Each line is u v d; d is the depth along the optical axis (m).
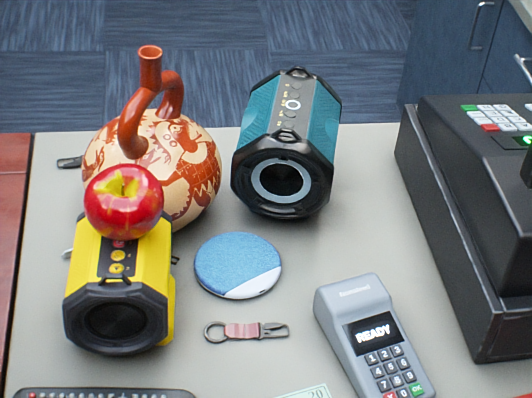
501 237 0.915
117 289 0.841
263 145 1.013
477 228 0.980
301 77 1.124
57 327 0.943
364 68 3.155
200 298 1.002
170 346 0.943
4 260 1.008
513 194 0.920
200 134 1.053
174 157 1.004
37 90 2.793
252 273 1.023
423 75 2.526
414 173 1.164
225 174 1.180
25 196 1.109
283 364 0.944
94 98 2.799
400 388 0.911
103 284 0.844
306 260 1.072
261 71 3.051
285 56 3.148
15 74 2.845
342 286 0.976
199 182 1.019
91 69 2.924
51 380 0.890
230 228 1.099
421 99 1.162
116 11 3.240
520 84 1.882
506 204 0.907
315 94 1.102
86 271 0.861
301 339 0.974
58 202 1.095
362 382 0.908
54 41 3.028
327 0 3.523
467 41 2.178
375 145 1.276
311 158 1.017
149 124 1.024
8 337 0.938
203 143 1.044
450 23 2.292
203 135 1.058
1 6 3.162
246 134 1.059
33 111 2.705
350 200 1.172
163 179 0.993
